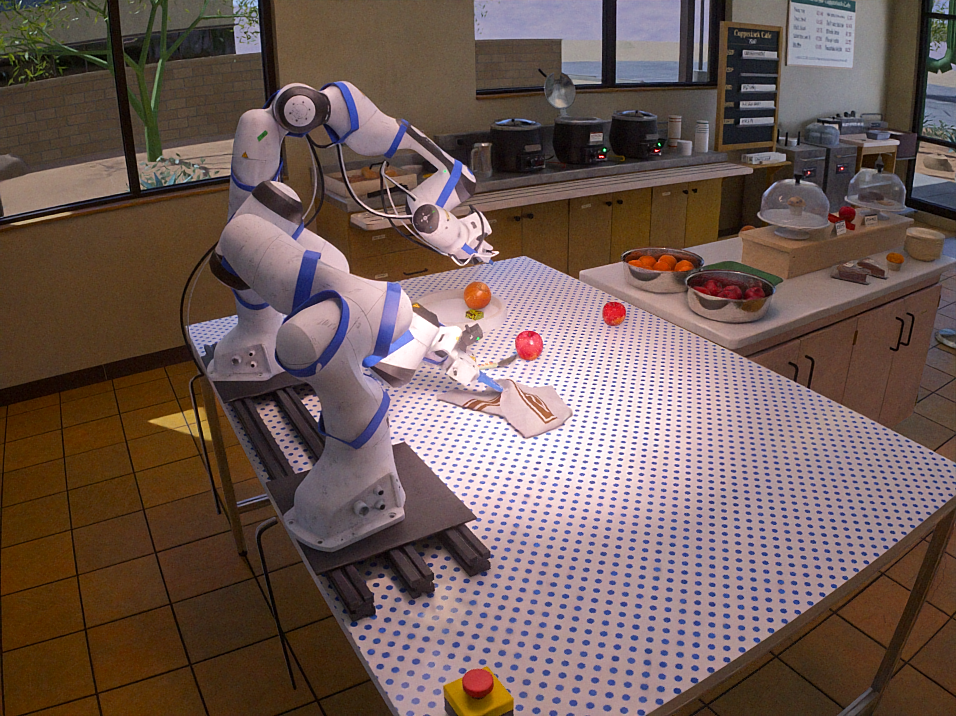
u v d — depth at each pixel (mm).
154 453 3180
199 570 2462
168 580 2406
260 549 1214
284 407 1652
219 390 1695
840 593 1108
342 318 1079
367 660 1004
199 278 3979
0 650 2026
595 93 4929
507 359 1903
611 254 4747
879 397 2759
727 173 4664
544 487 1397
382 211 3722
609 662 989
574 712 910
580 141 4409
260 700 1941
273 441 1493
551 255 4491
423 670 987
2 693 1863
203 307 4048
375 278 3925
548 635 1044
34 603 2246
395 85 4179
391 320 1146
